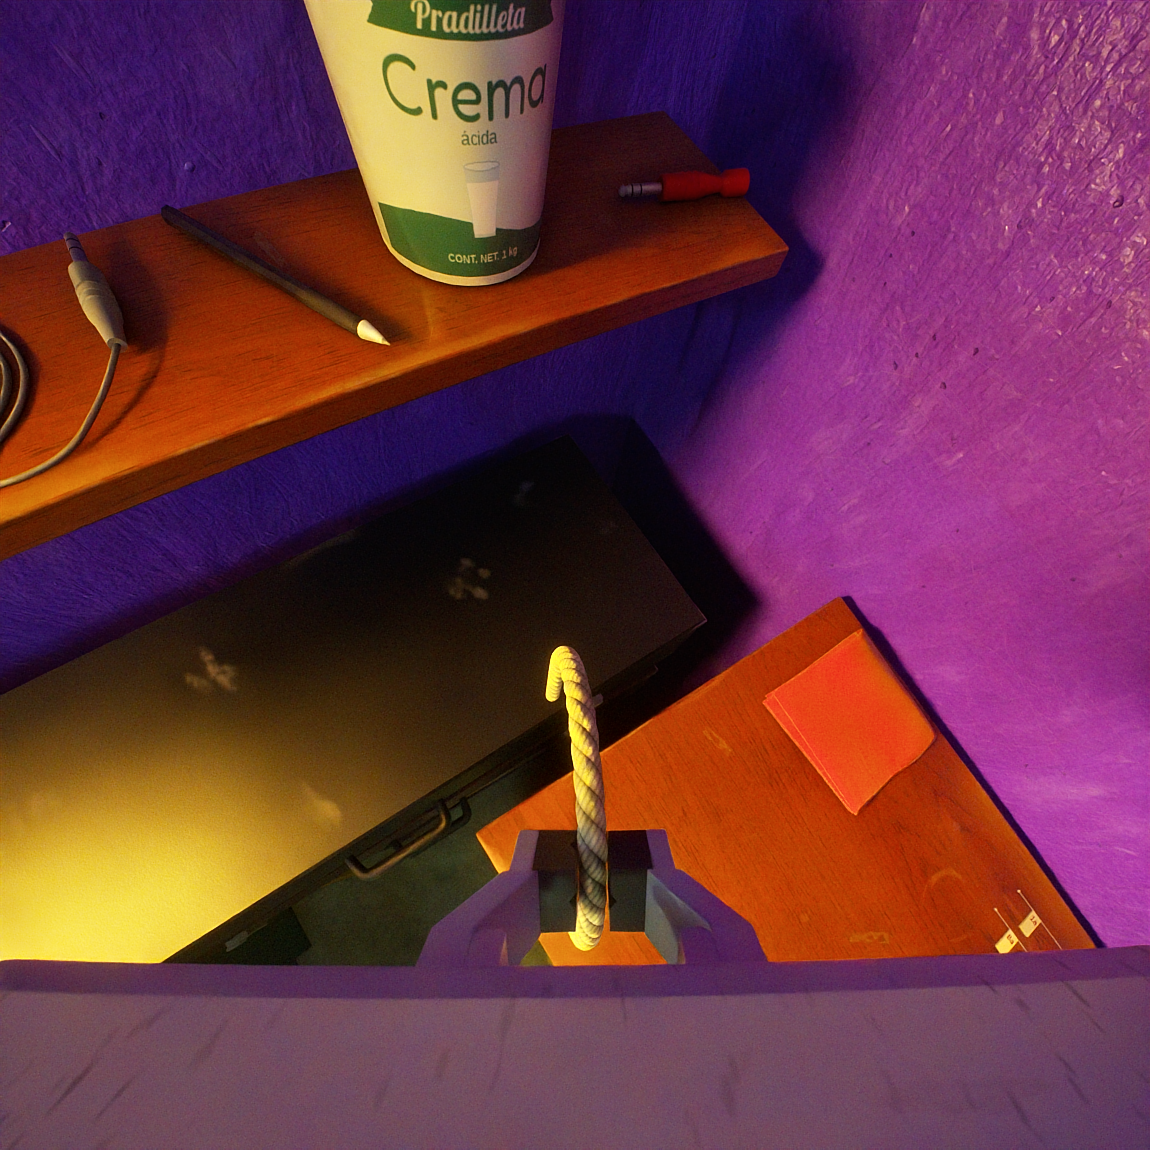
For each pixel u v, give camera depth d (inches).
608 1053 2.06
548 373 19.43
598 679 18.50
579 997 2.33
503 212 8.50
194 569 17.77
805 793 16.47
